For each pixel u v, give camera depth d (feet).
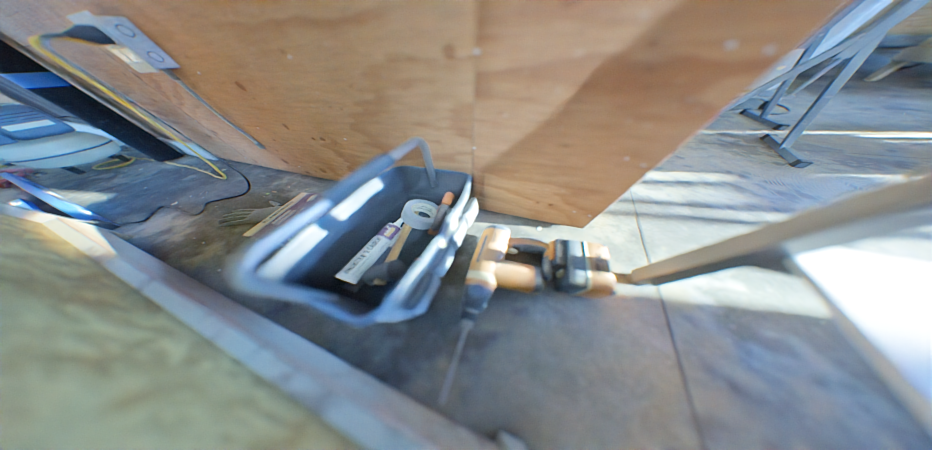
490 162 1.416
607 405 0.926
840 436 0.824
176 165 3.313
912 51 4.793
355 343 1.173
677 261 1.056
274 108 1.703
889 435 0.820
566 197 1.466
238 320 0.973
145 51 1.479
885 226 0.541
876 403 0.889
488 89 0.996
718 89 0.731
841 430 0.836
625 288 1.345
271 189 2.568
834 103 4.075
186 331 0.845
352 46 1.035
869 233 0.570
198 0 1.096
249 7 1.037
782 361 1.015
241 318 1.011
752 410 0.891
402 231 1.649
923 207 0.479
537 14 0.719
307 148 2.108
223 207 2.311
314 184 2.611
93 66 2.110
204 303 1.021
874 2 5.103
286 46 1.160
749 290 1.294
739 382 0.963
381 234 1.595
